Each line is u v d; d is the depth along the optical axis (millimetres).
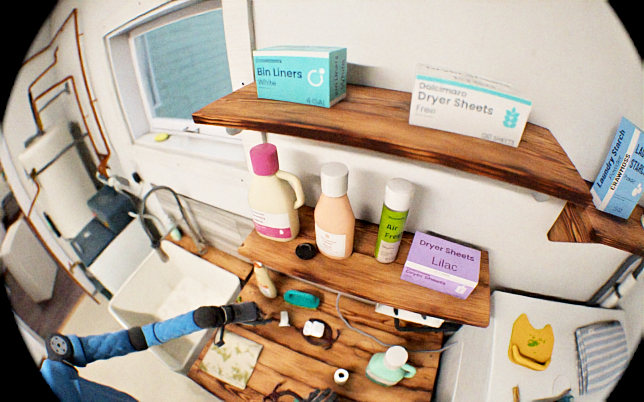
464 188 564
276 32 491
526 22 298
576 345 428
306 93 399
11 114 654
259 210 620
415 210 658
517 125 295
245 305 779
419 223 680
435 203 621
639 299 386
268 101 432
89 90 857
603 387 259
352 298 1042
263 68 404
